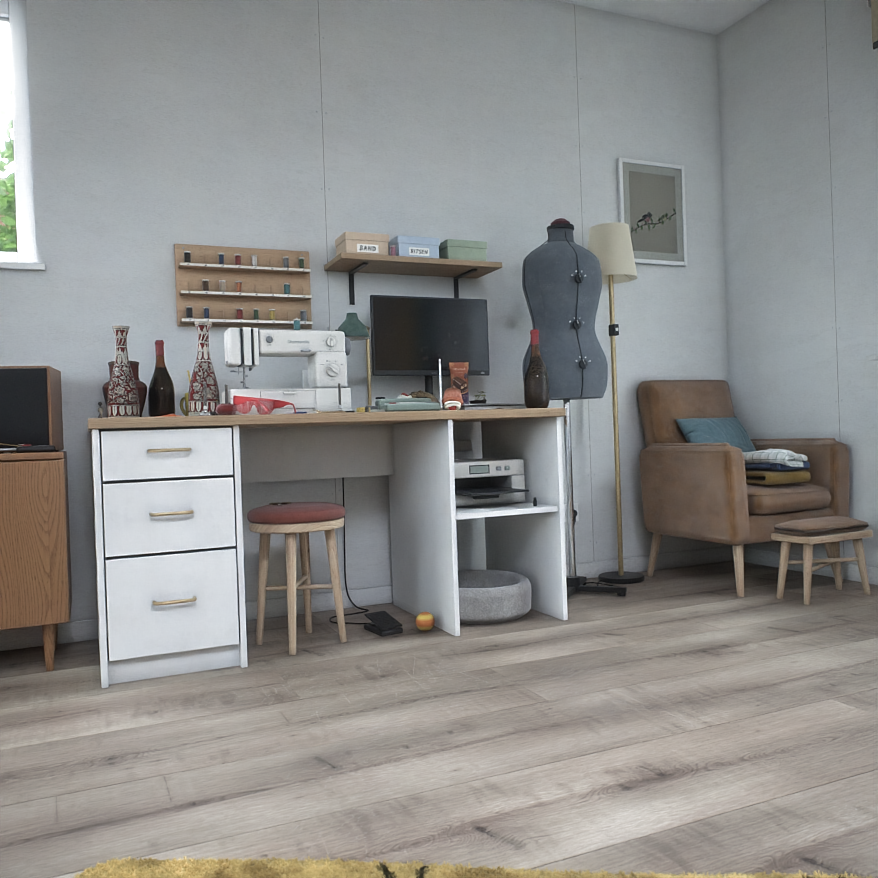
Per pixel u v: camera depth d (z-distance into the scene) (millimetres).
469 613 2796
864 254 3259
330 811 1442
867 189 3237
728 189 3928
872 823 1330
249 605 3005
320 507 2554
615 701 1969
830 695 1958
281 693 2124
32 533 2343
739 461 3082
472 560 3393
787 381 3637
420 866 1224
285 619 2999
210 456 2347
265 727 1876
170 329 2915
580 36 3645
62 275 2774
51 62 2768
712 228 3942
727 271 3952
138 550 2264
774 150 3661
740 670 2182
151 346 2888
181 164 2938
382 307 3075
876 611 2797
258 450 2932
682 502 3314
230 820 1421
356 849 1305
